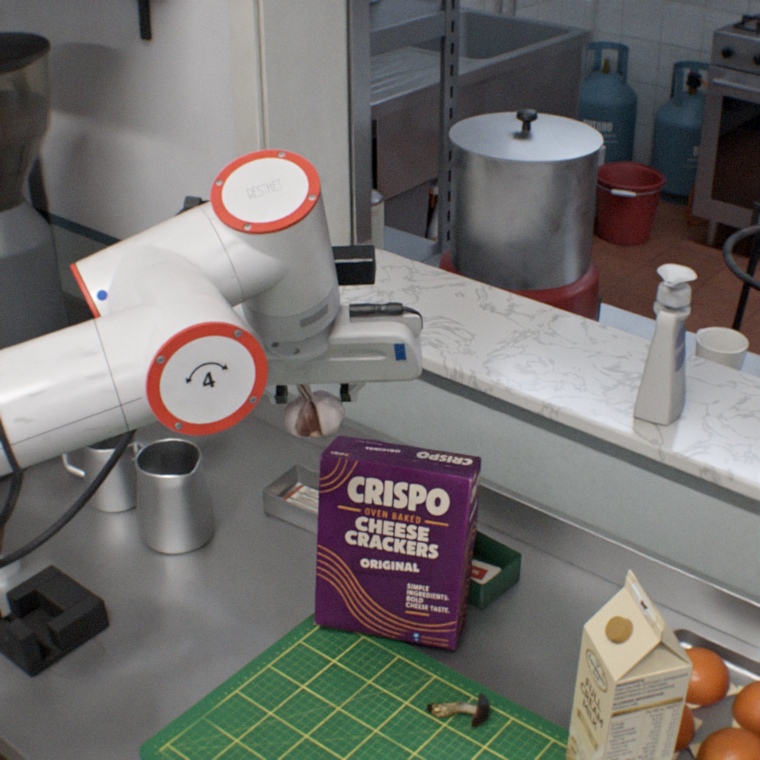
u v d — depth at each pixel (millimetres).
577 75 3876
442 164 1986
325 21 1427
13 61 1293
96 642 1243
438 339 1398
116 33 1522
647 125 5133
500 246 1583
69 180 1738
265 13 1339
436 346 1383
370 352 955
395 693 1183
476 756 1108
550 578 1348
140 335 699
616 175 4524
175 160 1553
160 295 726
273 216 791
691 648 1196
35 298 1474
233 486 1505
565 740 1125
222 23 1386
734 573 1239
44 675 1195
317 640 1251
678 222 4659
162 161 1572
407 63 3438
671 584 1283
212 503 1472
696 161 4686
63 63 1627
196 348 692
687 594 1274
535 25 3924
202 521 1378
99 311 773
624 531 1317
